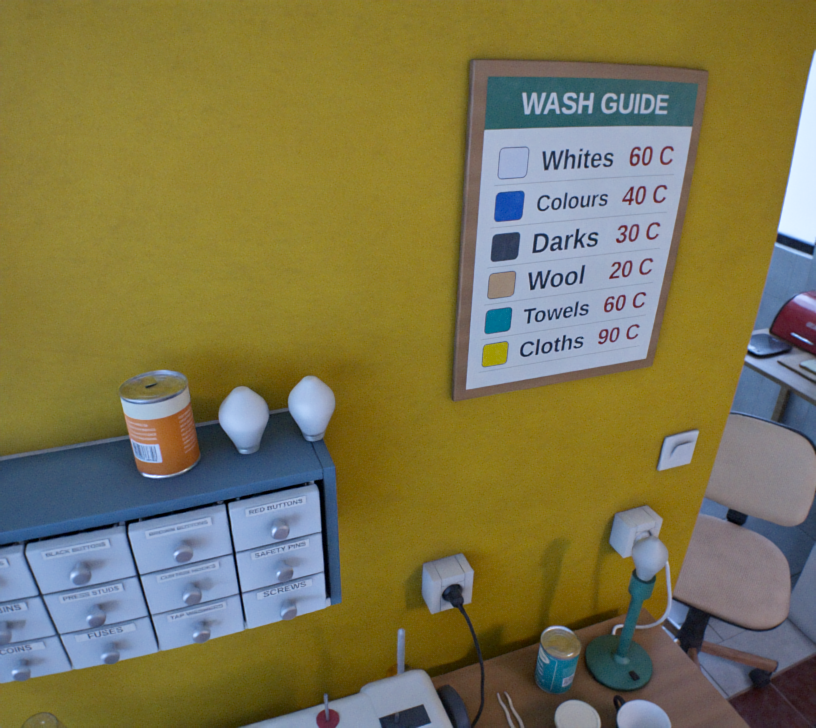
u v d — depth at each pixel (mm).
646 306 991
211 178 697
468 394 949
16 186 631
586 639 1264
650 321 1008
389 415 931
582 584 1301
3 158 614
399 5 680
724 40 835
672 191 906
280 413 849
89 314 718
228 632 775
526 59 757
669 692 1144
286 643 1077
